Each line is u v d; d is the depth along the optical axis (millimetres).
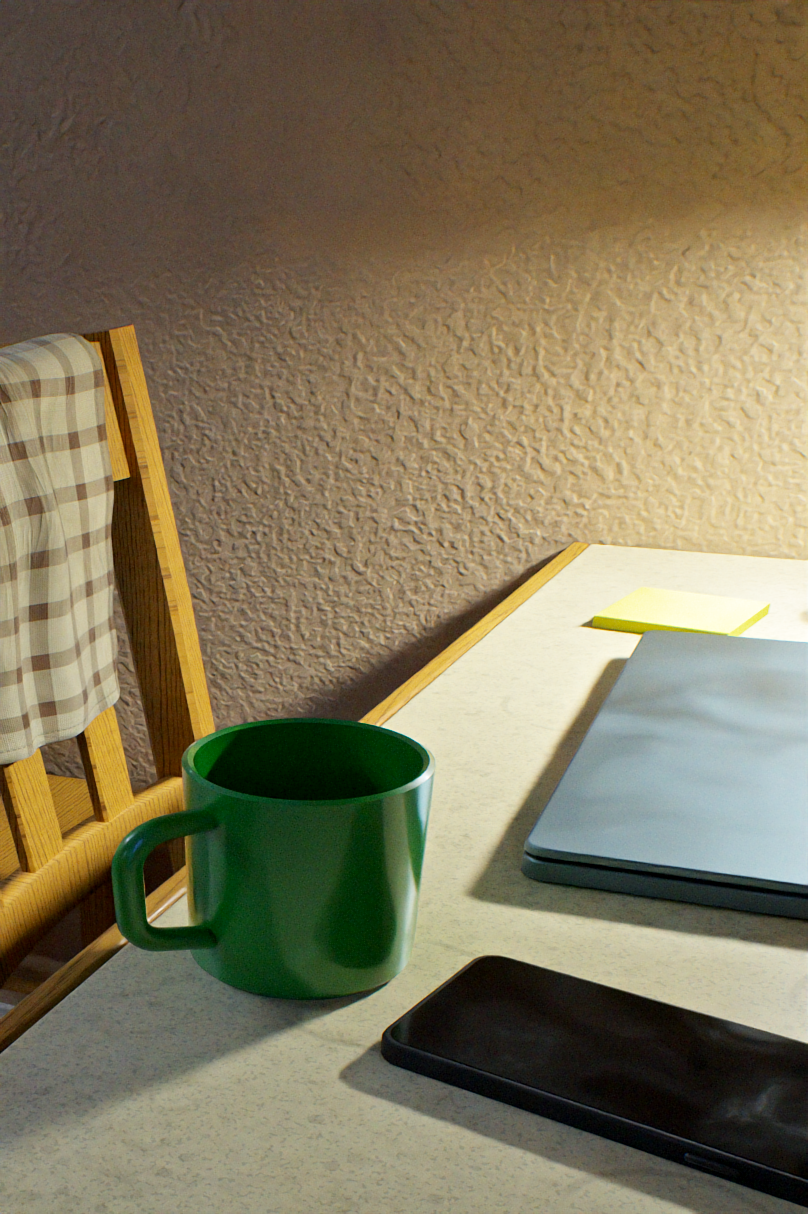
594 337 1006
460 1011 496
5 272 1176
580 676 820
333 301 1072
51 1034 509
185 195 1080
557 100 941
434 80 967
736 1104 445
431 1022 491
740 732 693
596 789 639
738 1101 446
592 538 1079
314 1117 461
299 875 488
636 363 1003
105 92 1066
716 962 538
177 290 1120
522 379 1042
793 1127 434
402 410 1092
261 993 522
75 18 1048
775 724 700
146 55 1040
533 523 1093
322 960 508
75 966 549
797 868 566
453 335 1047
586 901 583
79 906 1429
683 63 901
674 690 746
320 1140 450
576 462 1056
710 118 910
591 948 550
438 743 738
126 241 1118
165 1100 472
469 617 1155
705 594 926
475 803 671
